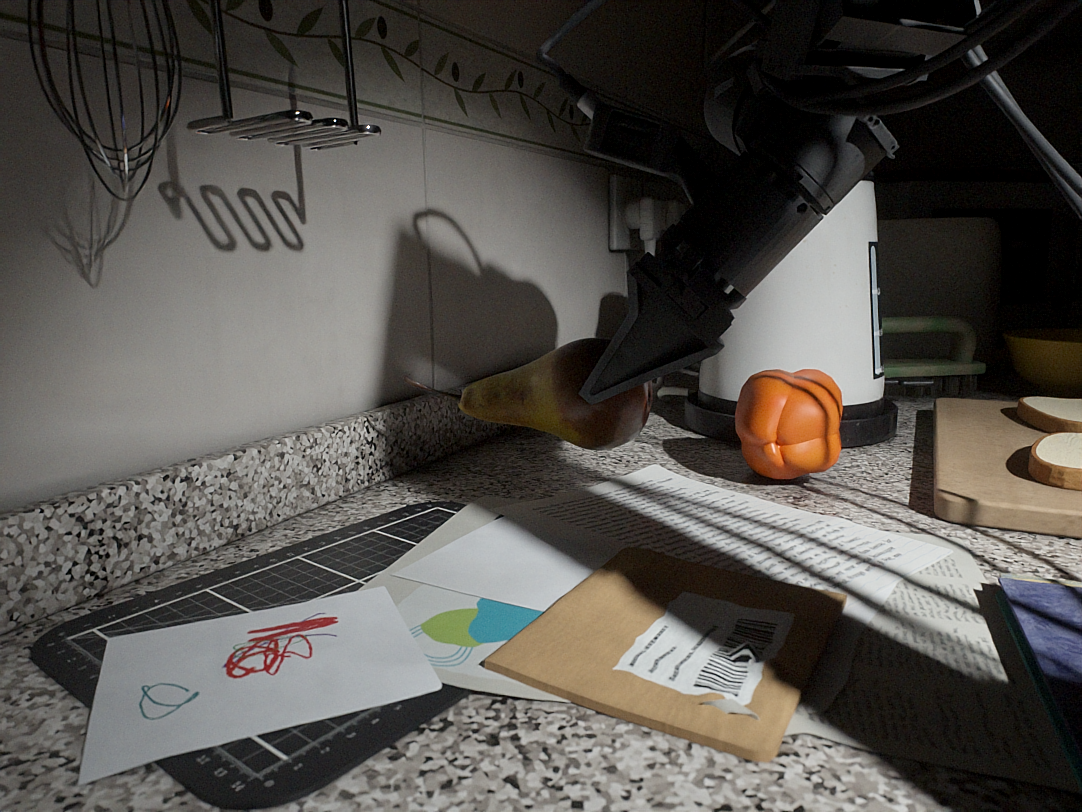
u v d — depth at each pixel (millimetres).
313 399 505
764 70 400
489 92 656
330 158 501
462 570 383
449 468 580
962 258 919
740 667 287
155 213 396
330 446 496
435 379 622
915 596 355
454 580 371
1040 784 230
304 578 379
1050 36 1504
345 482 511
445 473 567
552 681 280
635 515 465
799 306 615
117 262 381
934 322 808
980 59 360
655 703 267
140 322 394
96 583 365
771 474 519
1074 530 421
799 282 613
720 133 471
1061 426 582
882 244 954
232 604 352
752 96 434
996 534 431
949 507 448
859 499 495
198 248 420
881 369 647
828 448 499
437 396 597
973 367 809
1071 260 1331
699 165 431
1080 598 328
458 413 622
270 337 469
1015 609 319
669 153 417
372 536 434
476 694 282
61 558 350
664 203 982
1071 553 403
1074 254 1335
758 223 408
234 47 430
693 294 367
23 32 336
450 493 519
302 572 386
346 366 530
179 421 418
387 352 567
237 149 437
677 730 255
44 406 356
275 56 455
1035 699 273
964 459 524
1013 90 1632
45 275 351
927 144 1723
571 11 773
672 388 746
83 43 357
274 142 400
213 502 420
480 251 664
